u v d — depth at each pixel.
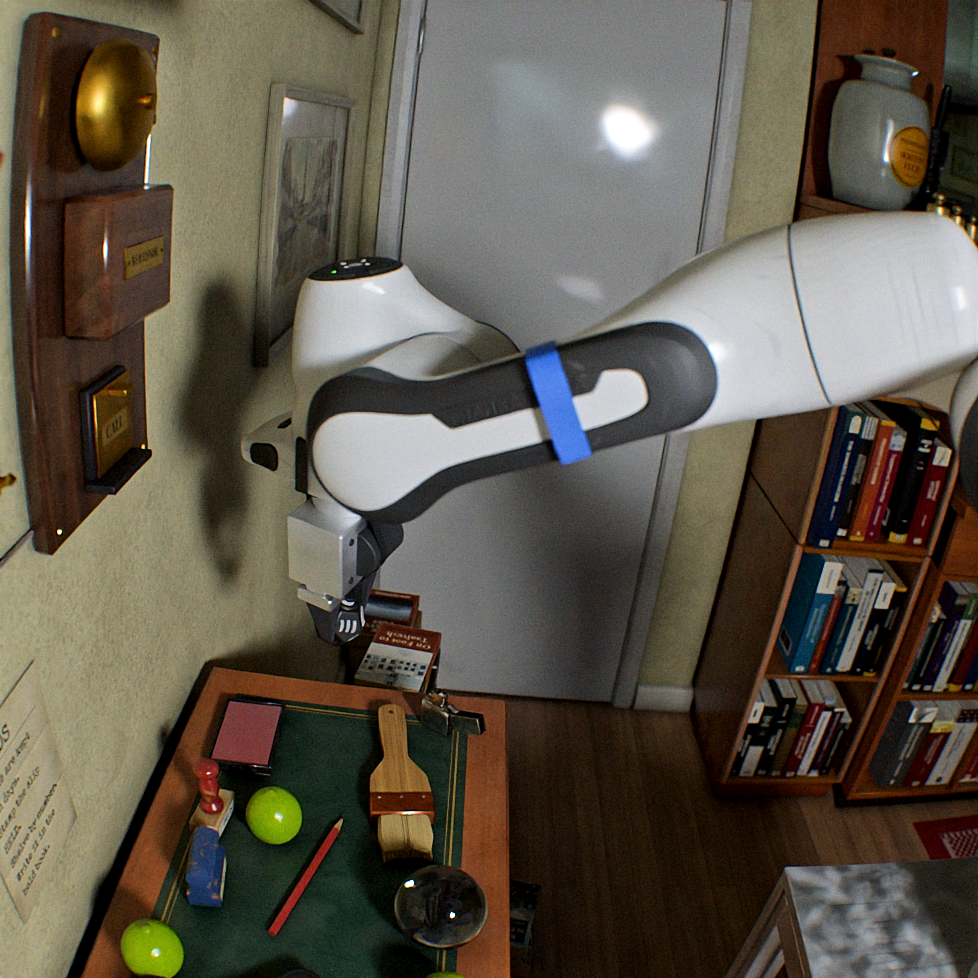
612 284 1.969
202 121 0.759
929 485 1.724
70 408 0.542
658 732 2.376
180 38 0.645
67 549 0.601
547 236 1.922
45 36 0.391
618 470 2.170
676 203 1.881
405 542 2.262
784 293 0.411
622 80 1.757
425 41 1.722
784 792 2.123
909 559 1.789
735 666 2.095
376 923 0.665
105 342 0.588
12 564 0.510
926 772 2.035
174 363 0.812
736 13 1.658
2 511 0.491
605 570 2.293
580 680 2.448
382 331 0.572
